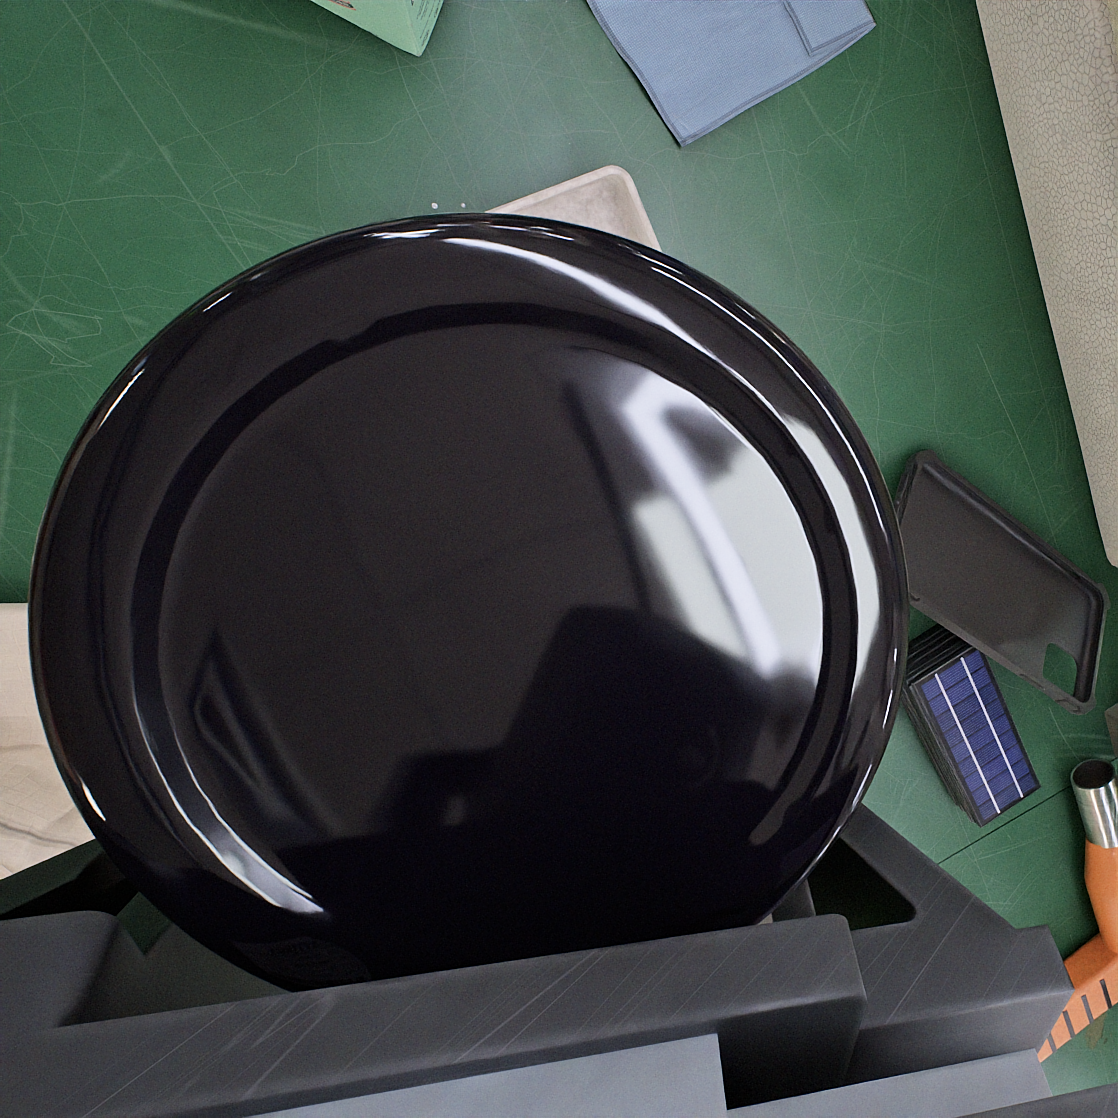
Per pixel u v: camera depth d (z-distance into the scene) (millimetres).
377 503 72
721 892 87
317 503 70
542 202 376
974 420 489
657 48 376
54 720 67
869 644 87
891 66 417
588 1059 67
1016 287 474
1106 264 417
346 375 70
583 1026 66
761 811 88
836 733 88
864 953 100
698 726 84
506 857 80
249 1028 63
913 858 112
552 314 73
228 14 329
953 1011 97
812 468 82
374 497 72
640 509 78
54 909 82
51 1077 59
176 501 67
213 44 330
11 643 350
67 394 345
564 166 382
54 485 65
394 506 72
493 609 76
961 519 493
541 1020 66
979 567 494
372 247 68
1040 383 497
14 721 367
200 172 339
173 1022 62
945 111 433
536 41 365
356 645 73
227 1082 60
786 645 85
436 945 80
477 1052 64
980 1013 99
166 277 345
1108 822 572
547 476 75
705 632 82
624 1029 66
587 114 379
